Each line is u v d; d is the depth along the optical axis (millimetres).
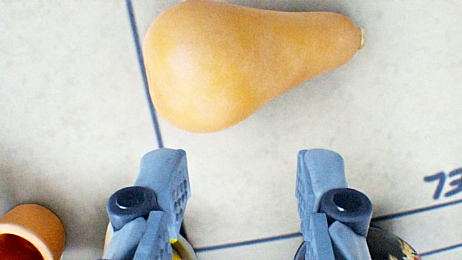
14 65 236
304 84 246
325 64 208
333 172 109
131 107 248
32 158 258
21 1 223
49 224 254
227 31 178
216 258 287
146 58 193
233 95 183
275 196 271
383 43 238
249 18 188
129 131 253
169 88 183
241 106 189
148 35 189
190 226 278
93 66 238
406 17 233
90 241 281
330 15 210
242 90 184
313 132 257
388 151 263
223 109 185
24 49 233
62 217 273
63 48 234
